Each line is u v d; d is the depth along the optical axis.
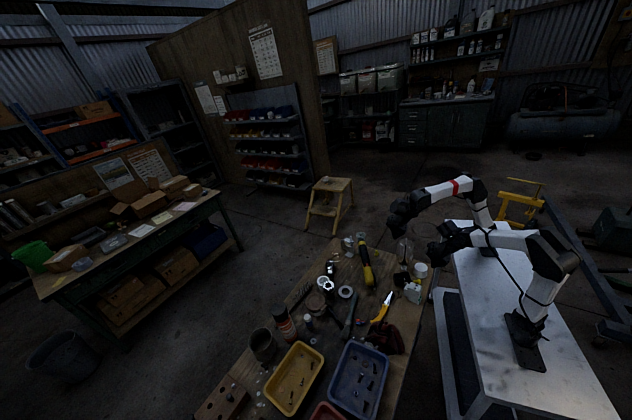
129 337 2.134
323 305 1.004
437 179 3.481
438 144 4.171
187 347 1.947
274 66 2.776
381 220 2.901
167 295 2.216
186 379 1.733
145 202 2.153
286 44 2.545
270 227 3.220
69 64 3.333
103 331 1.824
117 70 3.782
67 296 1.611
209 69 3.390
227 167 4.619
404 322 0.944
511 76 3.719
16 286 2.964
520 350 0.781
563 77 3.438
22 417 1.719
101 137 3.774
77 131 3.535
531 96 3.493
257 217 3.508
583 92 3.195
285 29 2.459
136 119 3.462
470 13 3.420
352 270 1.219
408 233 2.616
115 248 1.828
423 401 1.382
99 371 1.910
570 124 3.181
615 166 2.955
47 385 1.891
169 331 2.109
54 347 1.857
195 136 4.626
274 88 2.916
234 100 3.421
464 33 3.551
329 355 0.890
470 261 1.127
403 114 4.224
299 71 2.638
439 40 3.727
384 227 2.778
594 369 1.363
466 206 2.828
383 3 4.086
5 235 1.680
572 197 2.621
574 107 3.216
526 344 0.775
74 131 3.506
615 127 2.982
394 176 3.807
